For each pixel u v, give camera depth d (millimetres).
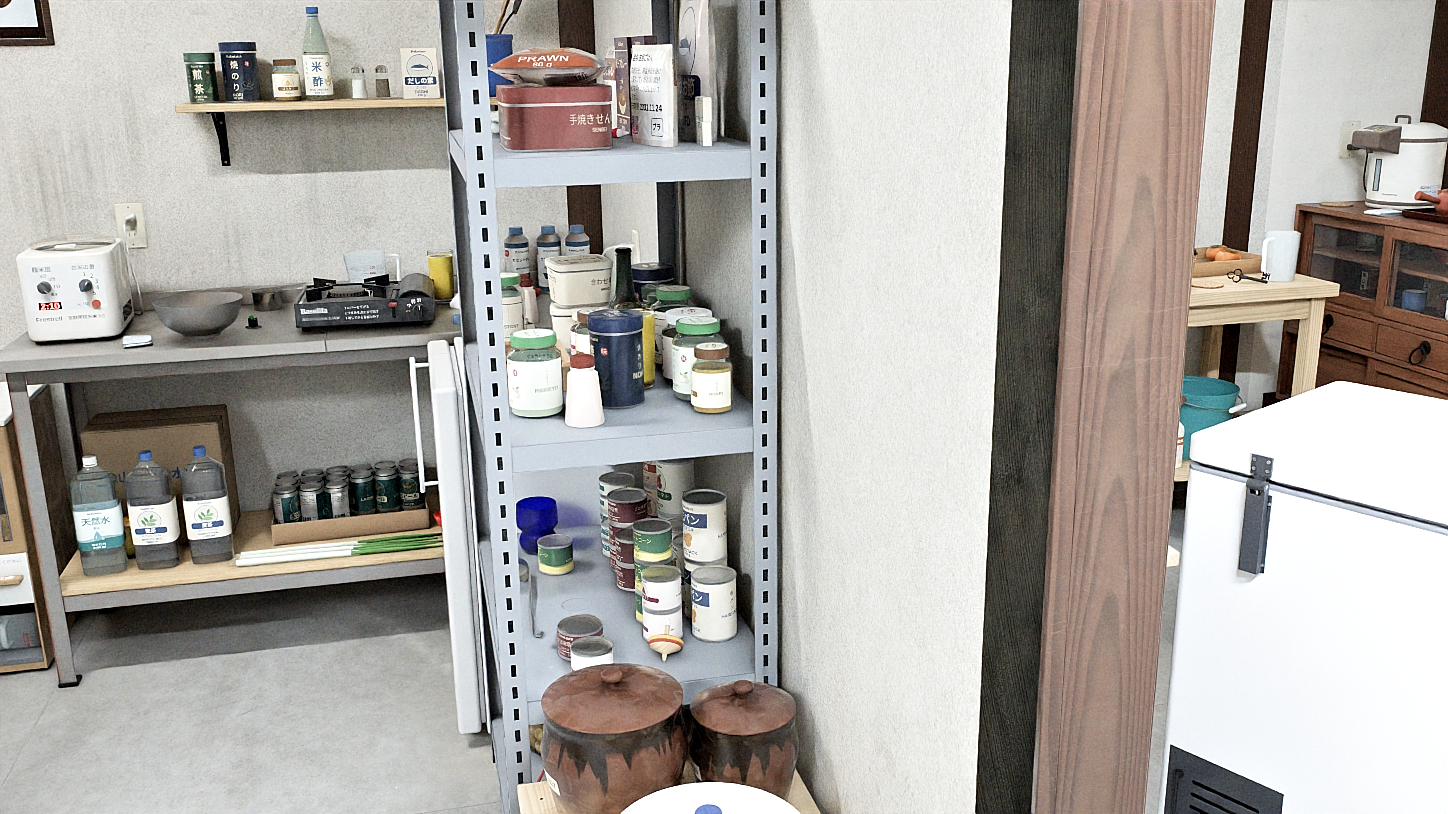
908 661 1526
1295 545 2098
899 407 1488
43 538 3058
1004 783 1285
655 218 2890
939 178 1324
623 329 2036
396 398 3703
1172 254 1098
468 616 2762
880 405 1550
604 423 1995
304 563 3255
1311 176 4233
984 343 1249
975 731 1346
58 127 3308
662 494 2475
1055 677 1185
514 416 2041
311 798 2675
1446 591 1923
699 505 2213
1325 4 4080
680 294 2256
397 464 3755
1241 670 2218
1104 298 1094
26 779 2763
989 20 1184
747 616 2319
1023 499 1193
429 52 3361
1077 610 1172
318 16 3386
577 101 1852
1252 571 2149
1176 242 1096
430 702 3063
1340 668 2077
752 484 2205
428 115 3518
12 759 2843
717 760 1841
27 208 3341
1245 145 4139
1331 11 4091
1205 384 4125
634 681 1863
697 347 2025
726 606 2180
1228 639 2227
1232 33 4029
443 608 3581
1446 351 3636
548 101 1842
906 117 1398
